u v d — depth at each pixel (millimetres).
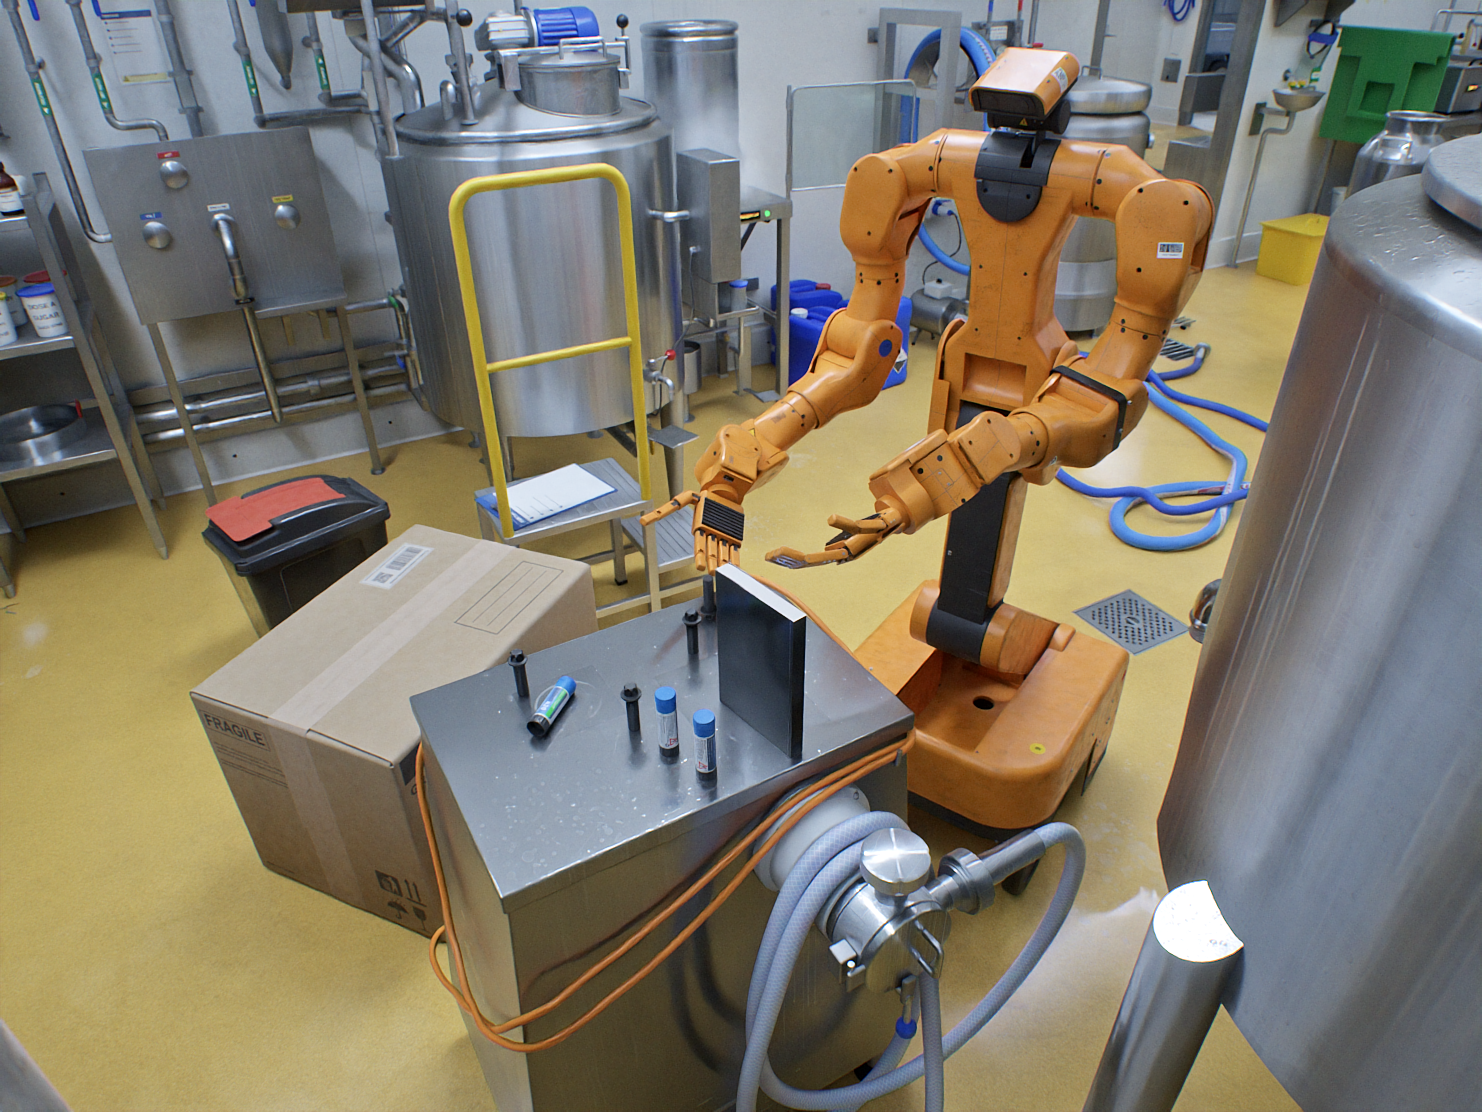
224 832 2206
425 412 3966
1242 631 1111
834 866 1106
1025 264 1458
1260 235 6017
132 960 1919
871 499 3488
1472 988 827
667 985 1240
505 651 1940
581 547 3244
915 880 1035
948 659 2356
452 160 2392
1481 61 5464
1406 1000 891
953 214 4582
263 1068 1727
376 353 3741
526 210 2446
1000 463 1232
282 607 2505
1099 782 2293
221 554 2428
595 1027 1201
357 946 1945
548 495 2635
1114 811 2215
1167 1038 1200
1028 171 1377
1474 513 749
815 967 1405
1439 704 805
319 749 1739
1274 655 1025
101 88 2785
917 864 1048
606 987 1178
